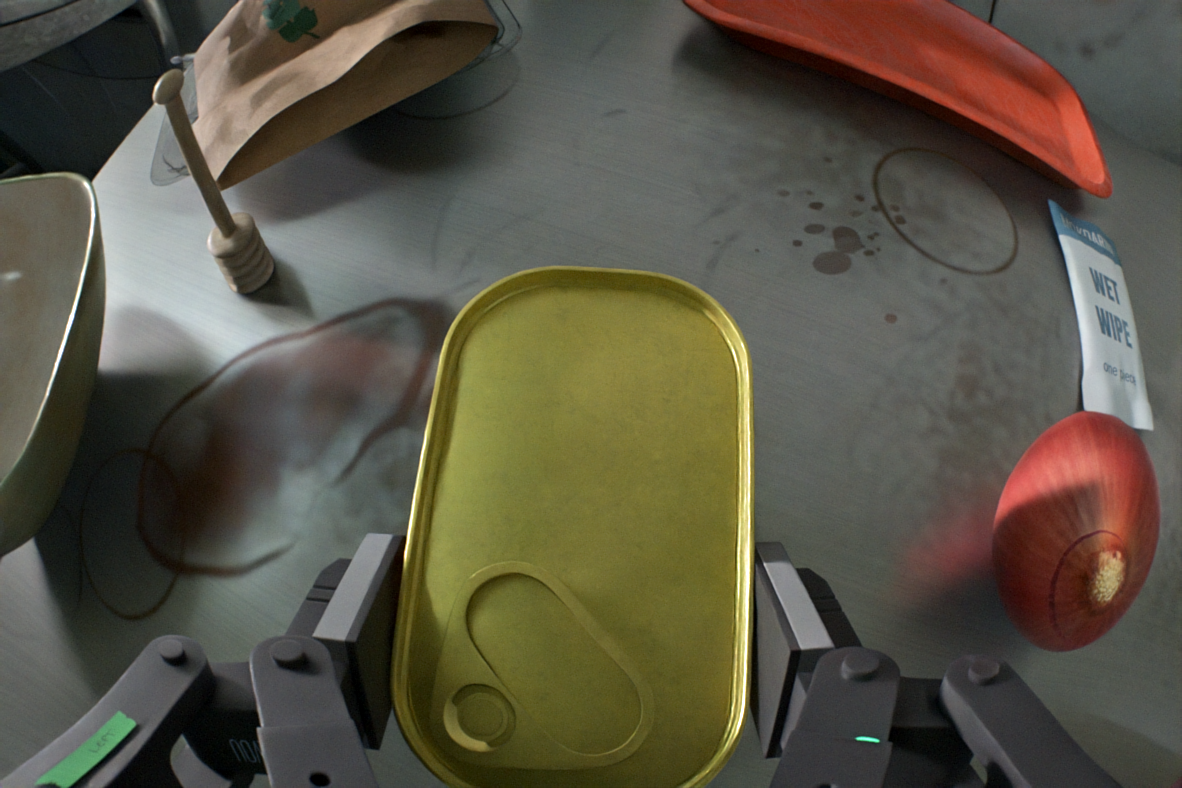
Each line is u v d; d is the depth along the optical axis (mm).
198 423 221
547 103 289
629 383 139
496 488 129
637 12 325
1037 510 157
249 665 90
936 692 89
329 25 270
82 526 200
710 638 118
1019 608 161
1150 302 259
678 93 294
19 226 207
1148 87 320
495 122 283
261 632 191
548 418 135
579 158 274
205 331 238
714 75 301
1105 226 279
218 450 216
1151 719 169
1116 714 171
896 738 84
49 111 958
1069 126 306
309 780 59
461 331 143
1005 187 280
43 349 217
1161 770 162
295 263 251
